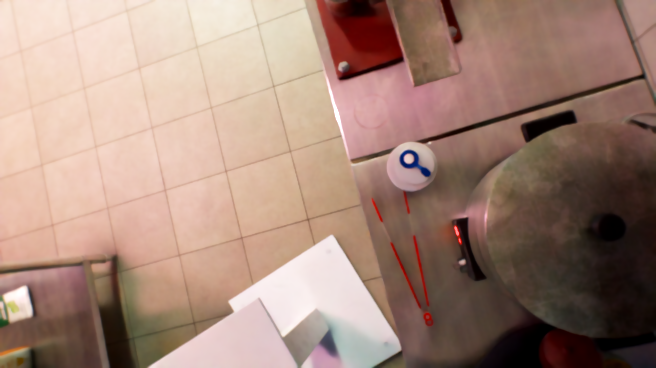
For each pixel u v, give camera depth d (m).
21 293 1.685
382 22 0.887
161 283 1.810
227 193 1.788
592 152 0.575
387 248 0.861
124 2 1.962
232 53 1.838
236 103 1.815
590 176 0.570
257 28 1.826
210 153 1.818
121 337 1.824
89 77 1.963
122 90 1.925
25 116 2.010
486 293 0.819
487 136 0.842
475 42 0.862
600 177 0.568
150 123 1.884
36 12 2.048
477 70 0.857
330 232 1.694
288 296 1.691
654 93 0.800
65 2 2.022
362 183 0.881
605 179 0.567
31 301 1.692
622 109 0.801
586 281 0.561
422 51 0.682
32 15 2.051
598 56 0.816
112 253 1.865
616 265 0.555
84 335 1.636
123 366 1.811
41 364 1.660
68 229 1.917
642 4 0.767
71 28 2.004
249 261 1.746
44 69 2.013
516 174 0.594
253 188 1.769
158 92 1.889
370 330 1.621
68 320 1.654
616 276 0.555
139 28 1.935
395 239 0.859
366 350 1.617
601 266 0.559
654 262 0.548
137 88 1.911
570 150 0.581
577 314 0.564
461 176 0.845
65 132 1.962
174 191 1.834
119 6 1.965
